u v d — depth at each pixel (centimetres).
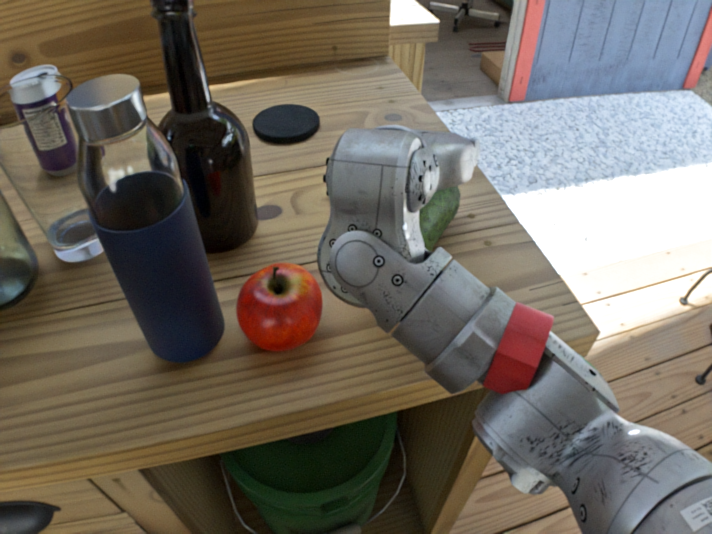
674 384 140.1
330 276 29.8
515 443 25.5
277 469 78.3
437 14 353.2
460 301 27.4
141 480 44.7
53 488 42.1
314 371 39.5
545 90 258.4
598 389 24.9
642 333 153.8
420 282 27.5
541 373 26.1
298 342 38.9
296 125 62.9
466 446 62.0
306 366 39.8
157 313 35.2
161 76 73.0
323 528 88.7
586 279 170.5
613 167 219.2
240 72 76.3
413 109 68.2
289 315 36.9
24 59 64.7
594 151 228.8
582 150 228.3
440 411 78.9
